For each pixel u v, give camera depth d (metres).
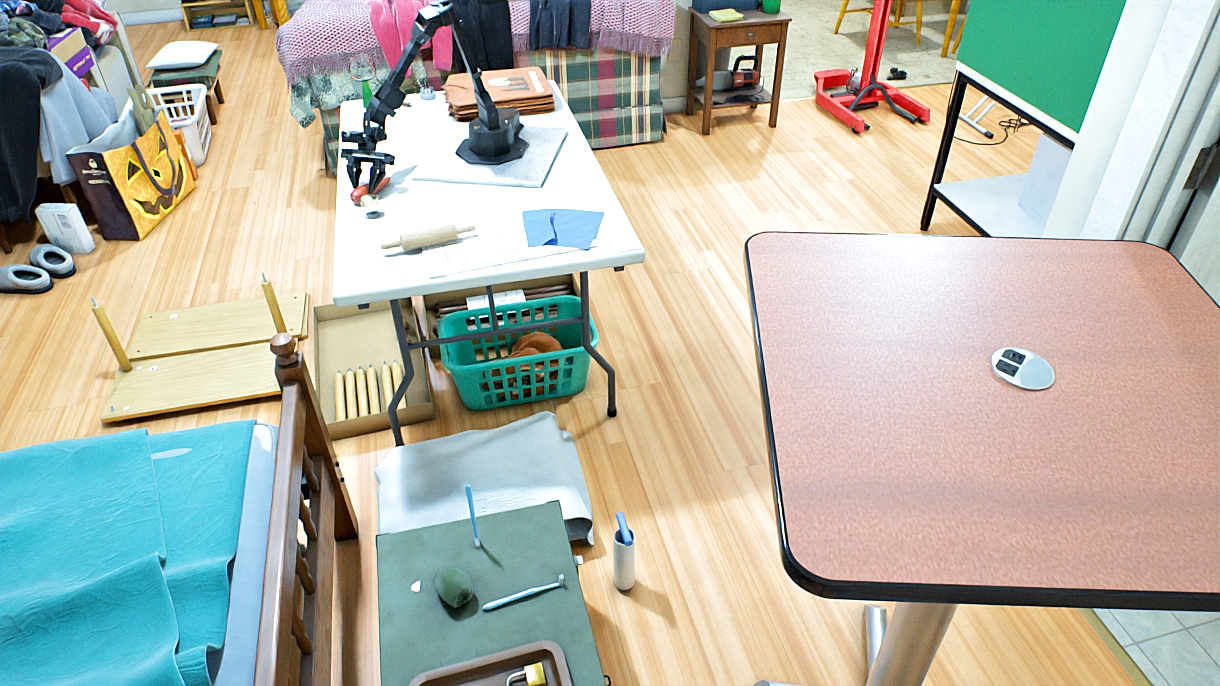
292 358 1.836
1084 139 1.690
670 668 1.915
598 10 3.734
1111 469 1.008
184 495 1.673
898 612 1.539
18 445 2.515
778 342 1.216
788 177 3.890
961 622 2.000
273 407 2.645
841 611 2.030
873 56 4.306
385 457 2.303
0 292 3.187
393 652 1.578
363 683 1.891
